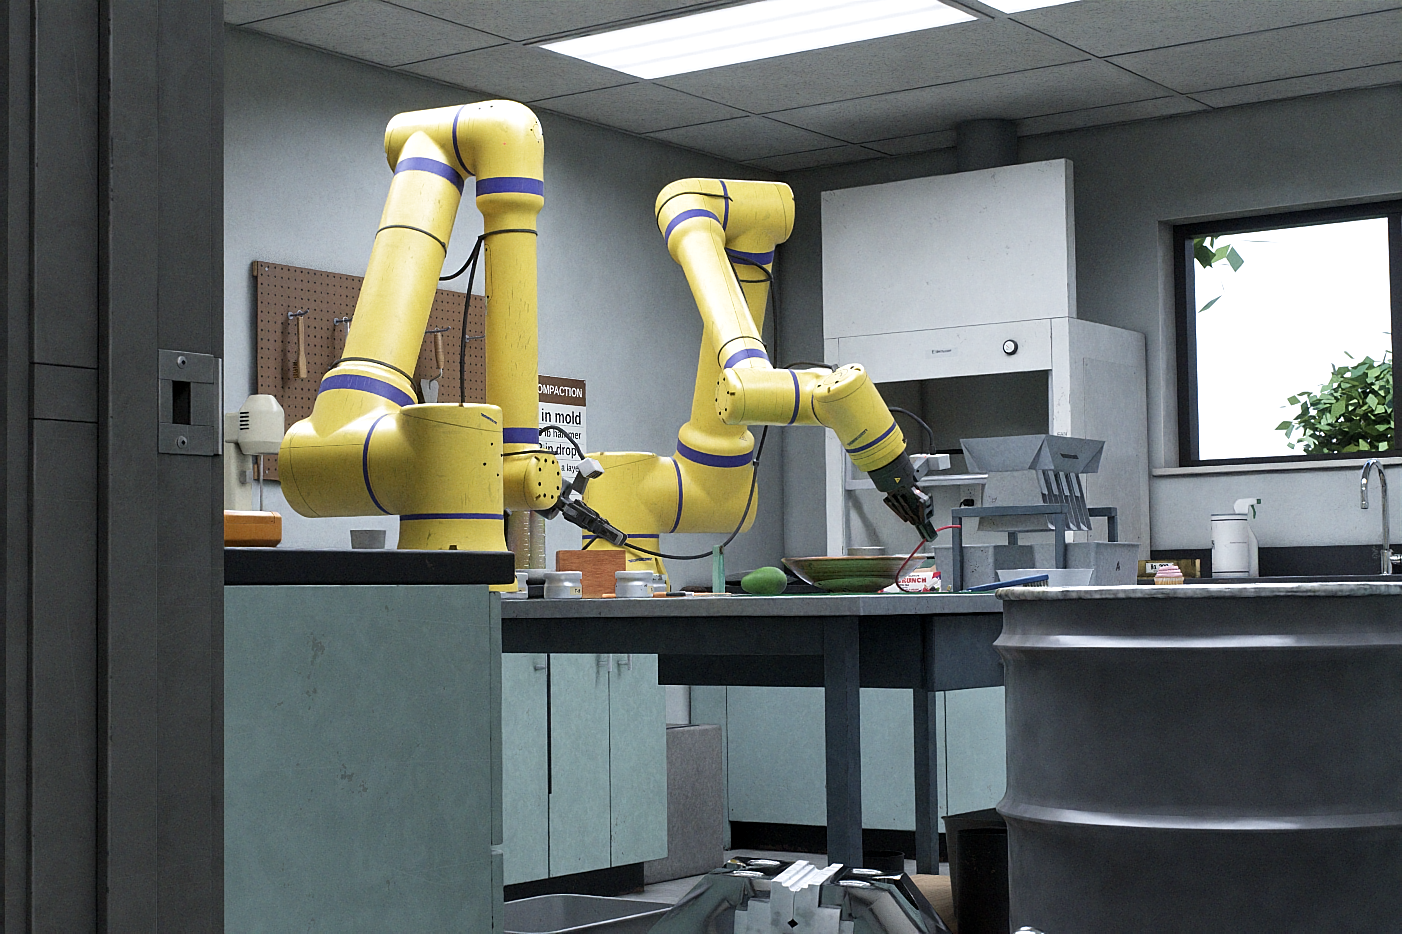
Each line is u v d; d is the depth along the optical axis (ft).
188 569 4.040
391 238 11.831
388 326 11.594
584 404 23.874
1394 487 22.667
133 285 3.919
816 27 20.196
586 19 19.911
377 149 21.449
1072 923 9.747
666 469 14.842
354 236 21.137
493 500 11.018
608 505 14.684
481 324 22.458
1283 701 9.386
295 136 20.562
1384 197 23.049
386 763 5.682
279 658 5.396
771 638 11.307
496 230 11.936
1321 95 23.278
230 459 18.617
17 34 3.804
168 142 4.046
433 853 5.810
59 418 3.820
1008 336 23.099
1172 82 22.671
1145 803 9.515
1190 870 9.414
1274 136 23.559
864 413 12.533
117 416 3.877
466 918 5.903
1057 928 9.828
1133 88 22.915
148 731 3.902
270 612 5.379
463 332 11.993
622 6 19.492
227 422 18.630
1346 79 22.640
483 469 10.972
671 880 22.225
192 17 4.107
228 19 19.749
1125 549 15.430
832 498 24.275
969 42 20.915
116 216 3.895
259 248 20.130
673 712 24.962
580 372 23.865
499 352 11.899
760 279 14.405
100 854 3.832
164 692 3.981
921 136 25.175
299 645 5.452
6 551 3.739
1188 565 22.380
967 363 23.368
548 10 19.591
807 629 11.183
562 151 23.783
